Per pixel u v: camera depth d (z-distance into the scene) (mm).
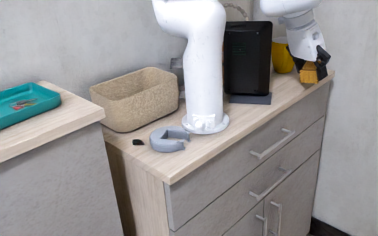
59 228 708
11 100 735
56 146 648
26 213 645
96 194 750
